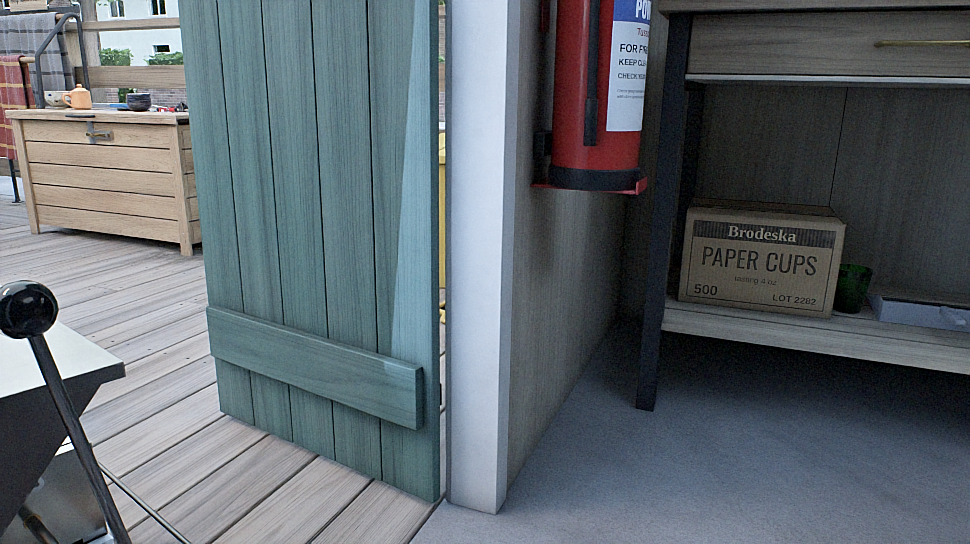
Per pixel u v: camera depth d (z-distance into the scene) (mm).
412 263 1010
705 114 1835
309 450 1293
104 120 2735
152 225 2820
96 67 3567
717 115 1824
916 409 1498
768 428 1406
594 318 1725
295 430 1274
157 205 2778
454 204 986
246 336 1259
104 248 2878
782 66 1198
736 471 1242
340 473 1217
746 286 1496
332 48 1001
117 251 2829
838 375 1679
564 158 1023
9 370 523
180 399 1495
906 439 1365
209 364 1686
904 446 1337
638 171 1041
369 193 1026
